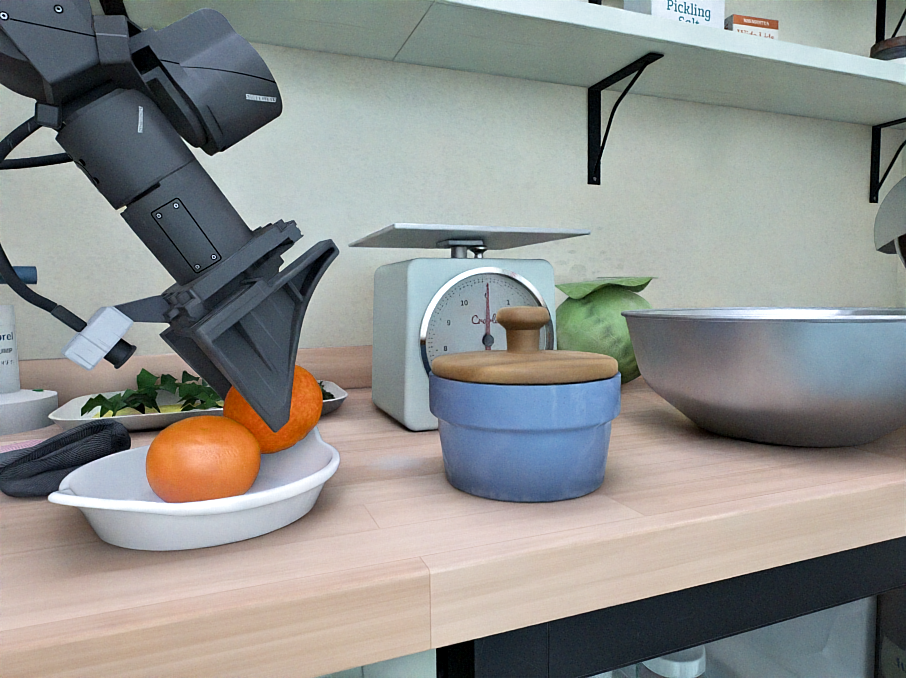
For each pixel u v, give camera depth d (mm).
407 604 276
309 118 804
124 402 608
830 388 429
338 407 693
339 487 401
